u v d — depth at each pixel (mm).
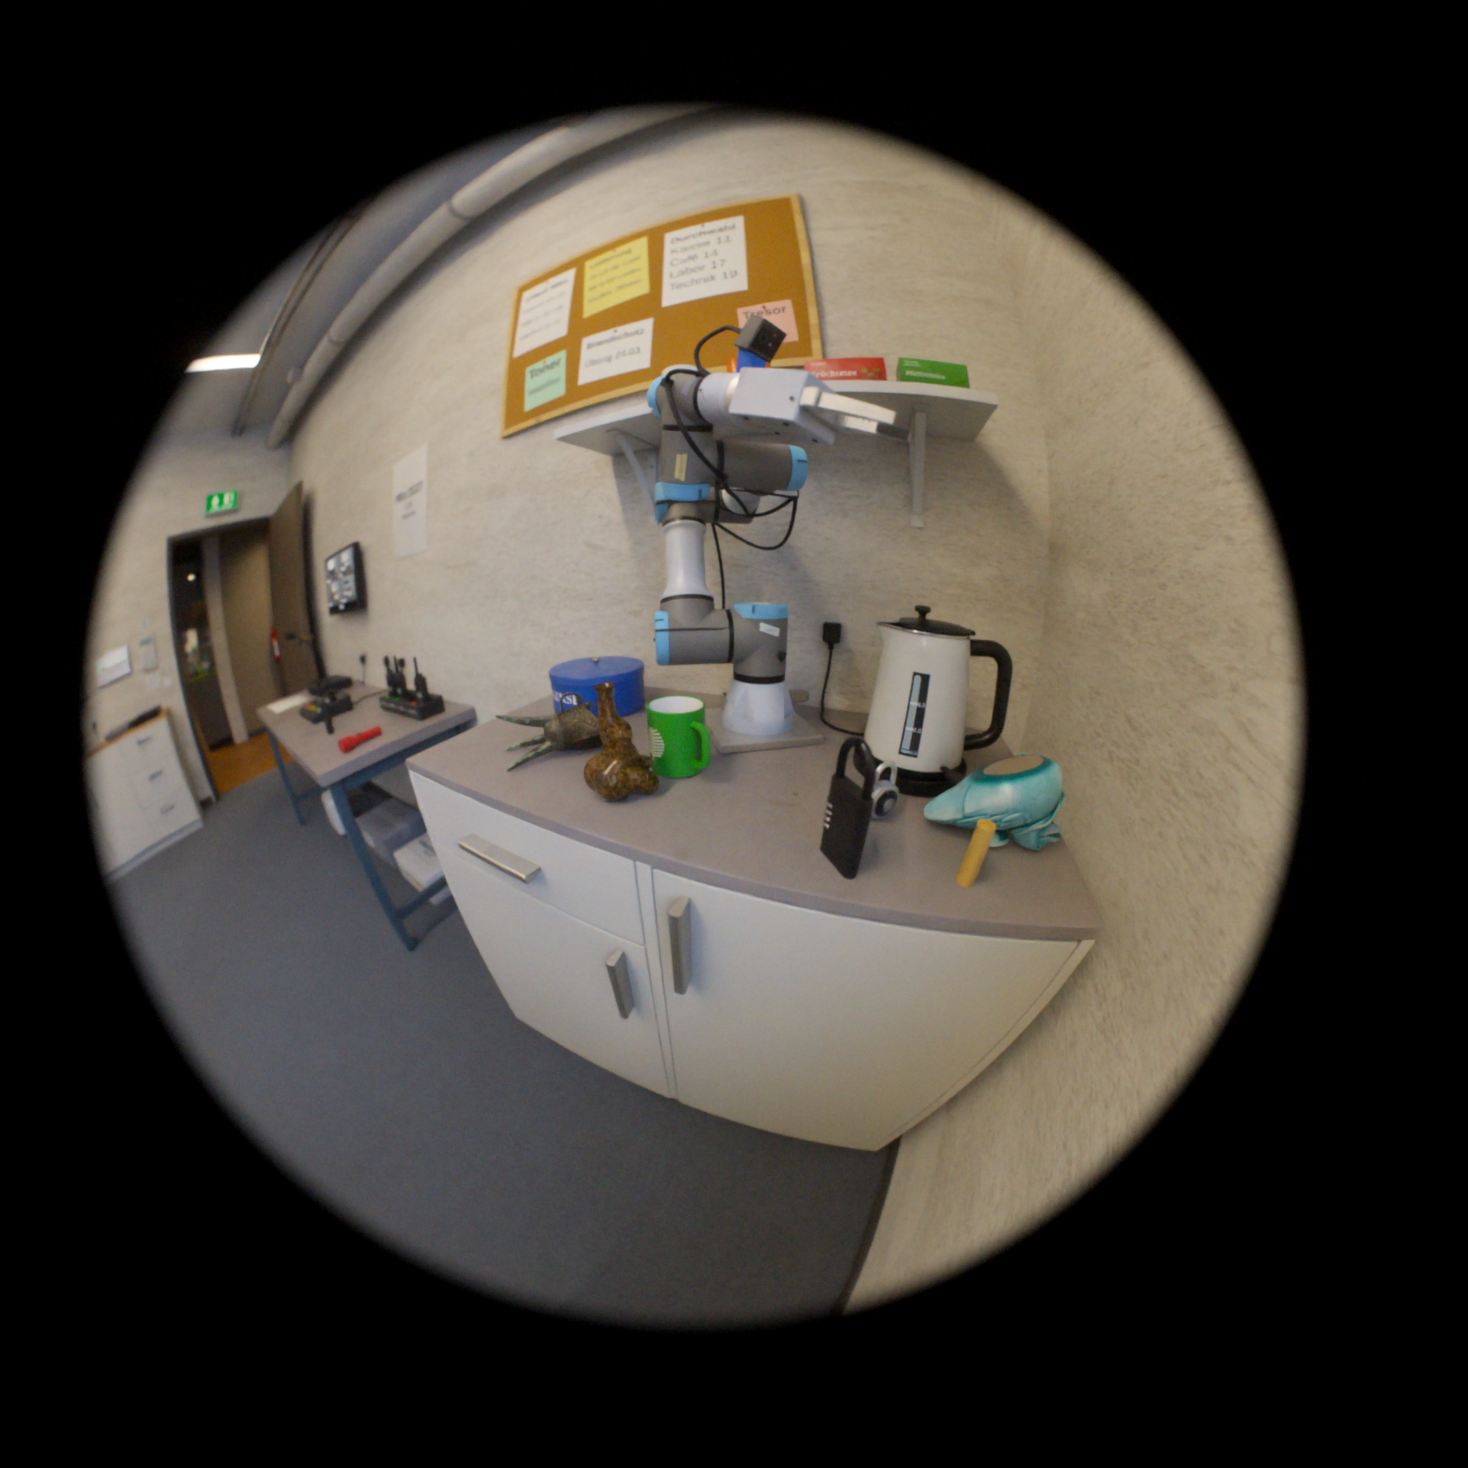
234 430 1152
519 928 625
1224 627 135
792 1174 529
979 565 623
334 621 1799
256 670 2945
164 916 637
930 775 493
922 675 471
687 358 679
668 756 554
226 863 1196
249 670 2852
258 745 2760
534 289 714
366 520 1375
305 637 1833
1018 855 357
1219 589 135
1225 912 94
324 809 1894
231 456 1281
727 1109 621
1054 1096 201
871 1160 524
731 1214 439
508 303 775
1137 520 255
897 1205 330
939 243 347
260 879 1200
